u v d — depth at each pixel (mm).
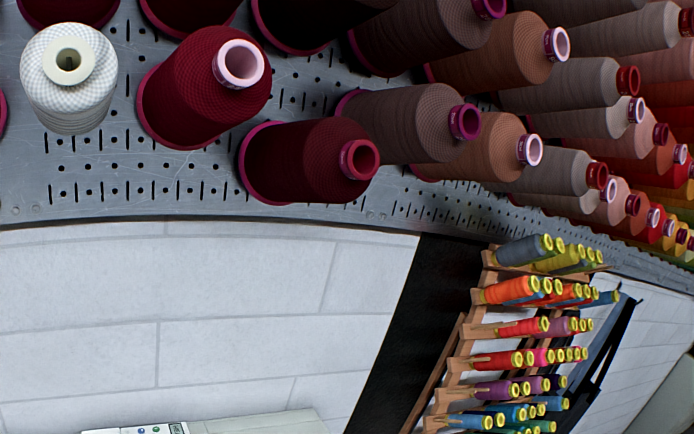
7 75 267
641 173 282
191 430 590
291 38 248
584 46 206
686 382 968
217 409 600
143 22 255
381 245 457
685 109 208
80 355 496
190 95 209
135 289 450
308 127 245
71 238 399
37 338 469
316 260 459
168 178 353
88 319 465
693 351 943
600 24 175
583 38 201
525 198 360
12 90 276
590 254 343
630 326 705
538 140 219
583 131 254
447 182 382
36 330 464
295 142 255
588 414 997
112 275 434
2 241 385
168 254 428
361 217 405
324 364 577
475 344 613
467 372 662
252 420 608
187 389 565
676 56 145
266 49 279
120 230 401
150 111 277
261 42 290
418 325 557
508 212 417
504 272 512
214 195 371
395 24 213
